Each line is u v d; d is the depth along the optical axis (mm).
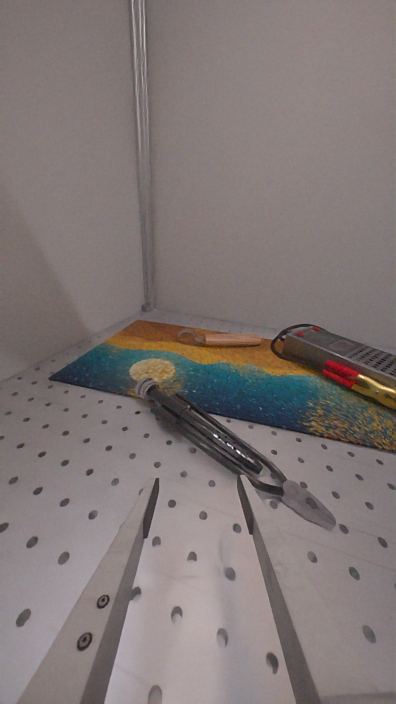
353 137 356
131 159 425
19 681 97
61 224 314
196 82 381
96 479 178
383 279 424
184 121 409
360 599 128
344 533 163
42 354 325
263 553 87
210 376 318
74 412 241
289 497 166
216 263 501
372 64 319
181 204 470
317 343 349
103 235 394
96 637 57
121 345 384
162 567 134
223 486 181
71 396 264
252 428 245
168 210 482
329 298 465
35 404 248
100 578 73
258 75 357
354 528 161
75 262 349
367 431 244
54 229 306
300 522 161
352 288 445
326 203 400
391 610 125
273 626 117
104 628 59
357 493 184
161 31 367
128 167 421
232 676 102
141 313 555
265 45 341
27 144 256
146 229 494
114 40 339
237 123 389
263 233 449
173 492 174
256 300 510
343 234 412
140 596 131
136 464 192
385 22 301
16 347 288
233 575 138
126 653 106
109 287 436
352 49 319
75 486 172
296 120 366
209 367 340
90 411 244
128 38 363
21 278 277
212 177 433
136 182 452
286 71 346
